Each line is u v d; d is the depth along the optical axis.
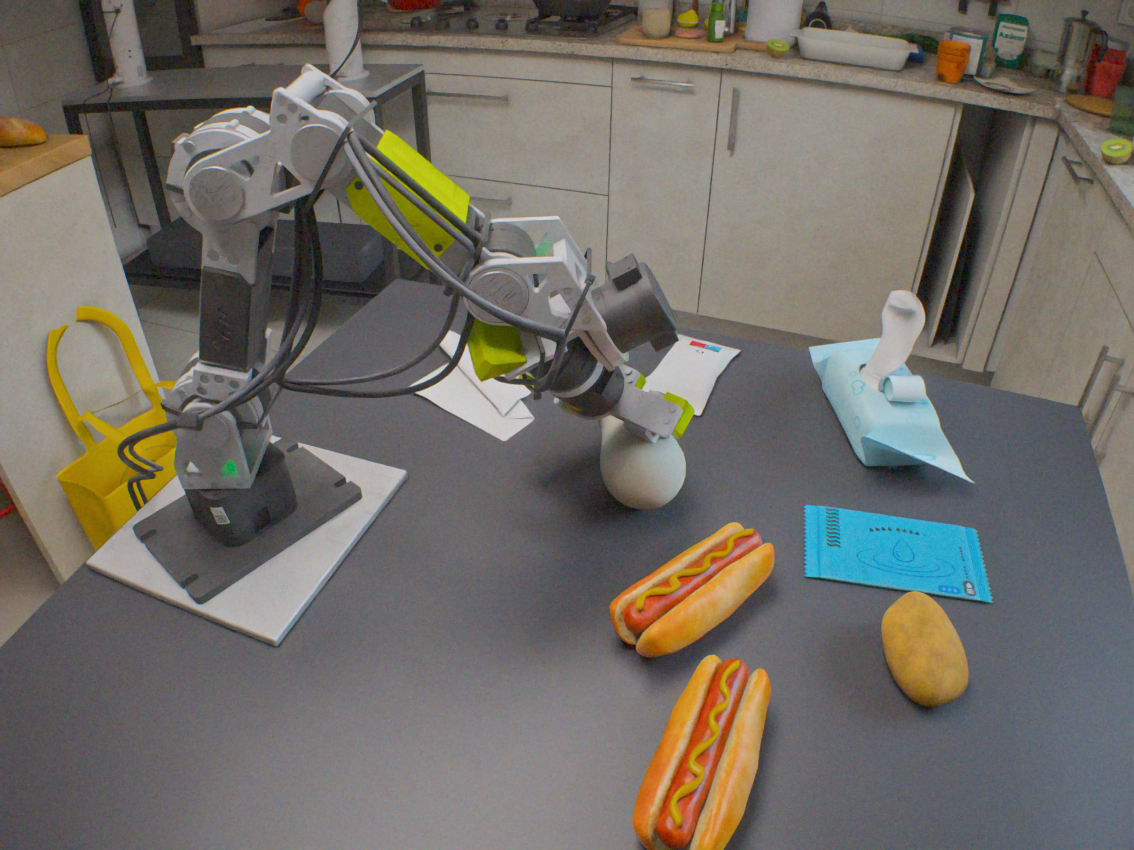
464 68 2.167
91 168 1.361
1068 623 0.600
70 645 0.573
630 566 0.660
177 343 2.469
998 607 0.617
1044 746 0.510
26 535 1.737
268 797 0.484
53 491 1.444
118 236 2.981
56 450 1.433
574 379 0.596
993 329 2.050
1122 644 0.579
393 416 0.829
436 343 0.579
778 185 2.050
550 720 0.540
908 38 2.107
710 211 2.164
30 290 1.297
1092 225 1.414
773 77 1.890
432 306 1.026
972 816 0.471
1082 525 0.694
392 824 0.474
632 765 0.512
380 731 0.529
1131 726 0.516
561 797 0.492
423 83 2.164
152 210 2.955
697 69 1.947
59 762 0.489
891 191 1.946
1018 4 2.009
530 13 2.399
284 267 2.339
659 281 2.352
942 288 2.133
